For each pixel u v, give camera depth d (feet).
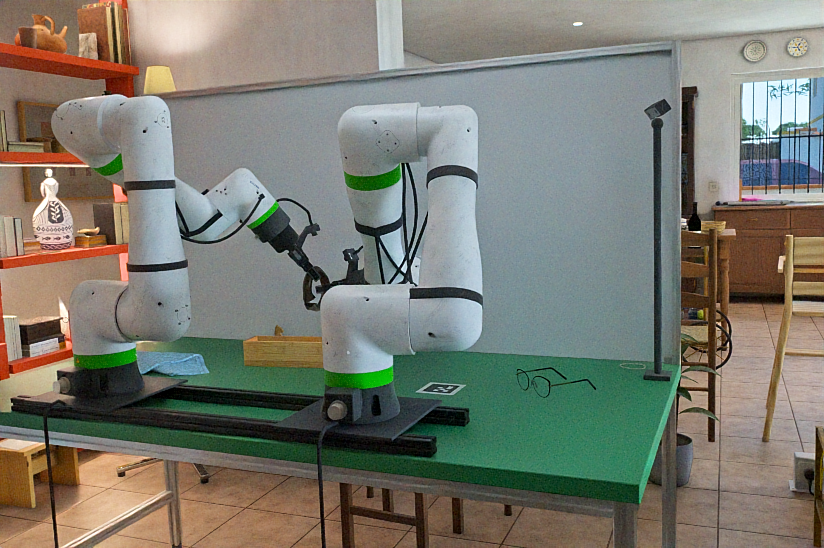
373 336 4.736
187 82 12.804
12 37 15.710
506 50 25.316
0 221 10.838
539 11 19.589
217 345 7.975
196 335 8.459
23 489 10.115
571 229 6.719
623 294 6.611
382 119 5.211
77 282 17.332
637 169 6.445
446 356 7.075
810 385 14.453
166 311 5.346
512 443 4.677
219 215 6.588
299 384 6.270
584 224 6.670
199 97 8.076
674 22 21.686
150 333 5.381
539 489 4.201
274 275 7.971
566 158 6.664
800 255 11.345
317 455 4.485
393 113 5.218
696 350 17.386
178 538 8.755
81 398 5.633
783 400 13.581
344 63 11.720
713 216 25.041
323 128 7.550
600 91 6.488
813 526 8.324
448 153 5.085
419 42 23.277
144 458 11.855
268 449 4.878
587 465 4.275
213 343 8.087
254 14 12.191
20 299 15.931
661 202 5.889
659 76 6.293
